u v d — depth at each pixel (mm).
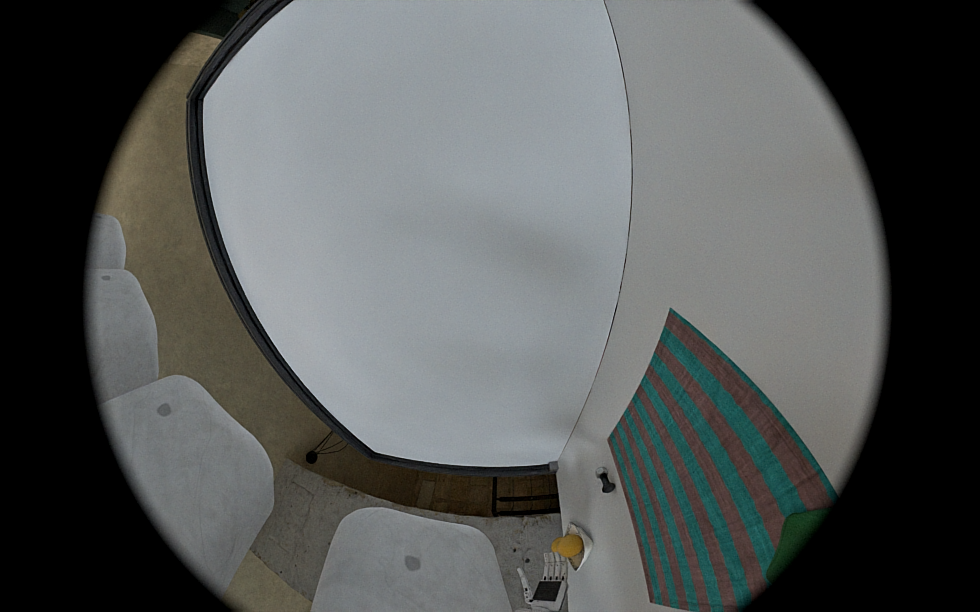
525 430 501
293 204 223
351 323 336
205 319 504
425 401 445
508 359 355
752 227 63
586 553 201
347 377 430
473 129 184
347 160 198
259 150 165
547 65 134
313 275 288
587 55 118
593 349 337
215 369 526
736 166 60
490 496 2364
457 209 234
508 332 324
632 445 211
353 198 225
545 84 149
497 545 546
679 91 73
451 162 205
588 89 145
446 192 224
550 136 183
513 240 251
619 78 128
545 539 541
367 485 1559
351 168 204
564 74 138
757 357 64
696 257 124
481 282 283
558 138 183
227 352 631
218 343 577
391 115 172
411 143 192
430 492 2436
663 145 125
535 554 481
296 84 120
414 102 165
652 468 155
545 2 76
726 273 93
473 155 200
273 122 145
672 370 159
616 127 165
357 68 128
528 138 187
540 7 83
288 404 1023
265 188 202
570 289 281
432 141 192
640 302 224
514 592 321
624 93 138
